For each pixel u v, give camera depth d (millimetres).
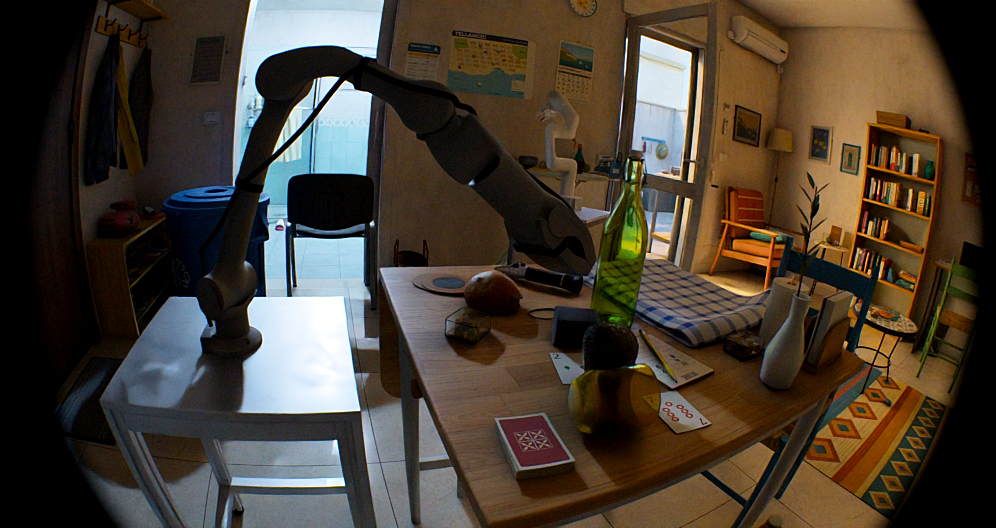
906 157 2333
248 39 2212
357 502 572
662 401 522
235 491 875
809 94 3476
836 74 3099
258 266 1855
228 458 1109
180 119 2070
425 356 599
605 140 3195
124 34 1464
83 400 1021
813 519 945
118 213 1565
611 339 497
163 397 442
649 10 3002
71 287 1236
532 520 331
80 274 1330
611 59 3035
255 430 484
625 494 371
